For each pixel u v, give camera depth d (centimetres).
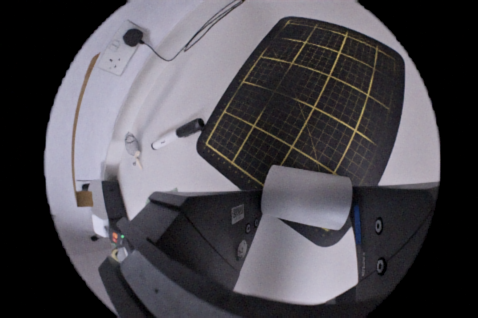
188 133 18.8
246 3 18.9
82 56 9.4
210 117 18.2
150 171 25.2
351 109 10.4
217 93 18.4
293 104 13.3
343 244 9.8
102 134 29.2
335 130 11.2
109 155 33.5
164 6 15.0
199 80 20.7
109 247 68.0
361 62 9.3
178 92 23.2
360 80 9.7
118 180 38.9
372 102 9.2
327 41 11.2
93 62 6.6
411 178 6.7
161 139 21.0
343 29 9.8
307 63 12.6
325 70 11.6
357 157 10.1
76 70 10.4
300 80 13.0
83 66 11.6
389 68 7.3
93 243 49.3
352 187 7.4
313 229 11.4
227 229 6.1
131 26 13.9
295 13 13.4
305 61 12.7
